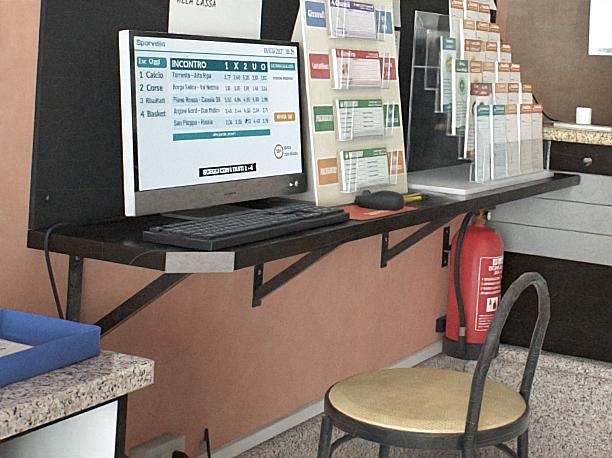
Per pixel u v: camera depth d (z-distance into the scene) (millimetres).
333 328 2724
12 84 1754
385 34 2573
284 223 1916
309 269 2605
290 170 2234
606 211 3277
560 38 4135
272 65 2202
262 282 2418
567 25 4199
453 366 3359
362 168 2396
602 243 3280
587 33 4429
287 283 2521
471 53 2910
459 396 1911
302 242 1895
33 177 1797
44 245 1772
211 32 2182
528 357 2010
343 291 2758
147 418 2103
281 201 2314
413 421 1775
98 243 1736
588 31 4439
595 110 4588
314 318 2639
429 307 3224
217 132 2035
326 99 2304
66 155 1854
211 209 2089
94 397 1250
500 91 2992
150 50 1889
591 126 3393
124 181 1844
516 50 3733
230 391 2344
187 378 2207
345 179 2327
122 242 1738
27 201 1797
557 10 4086
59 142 1838
